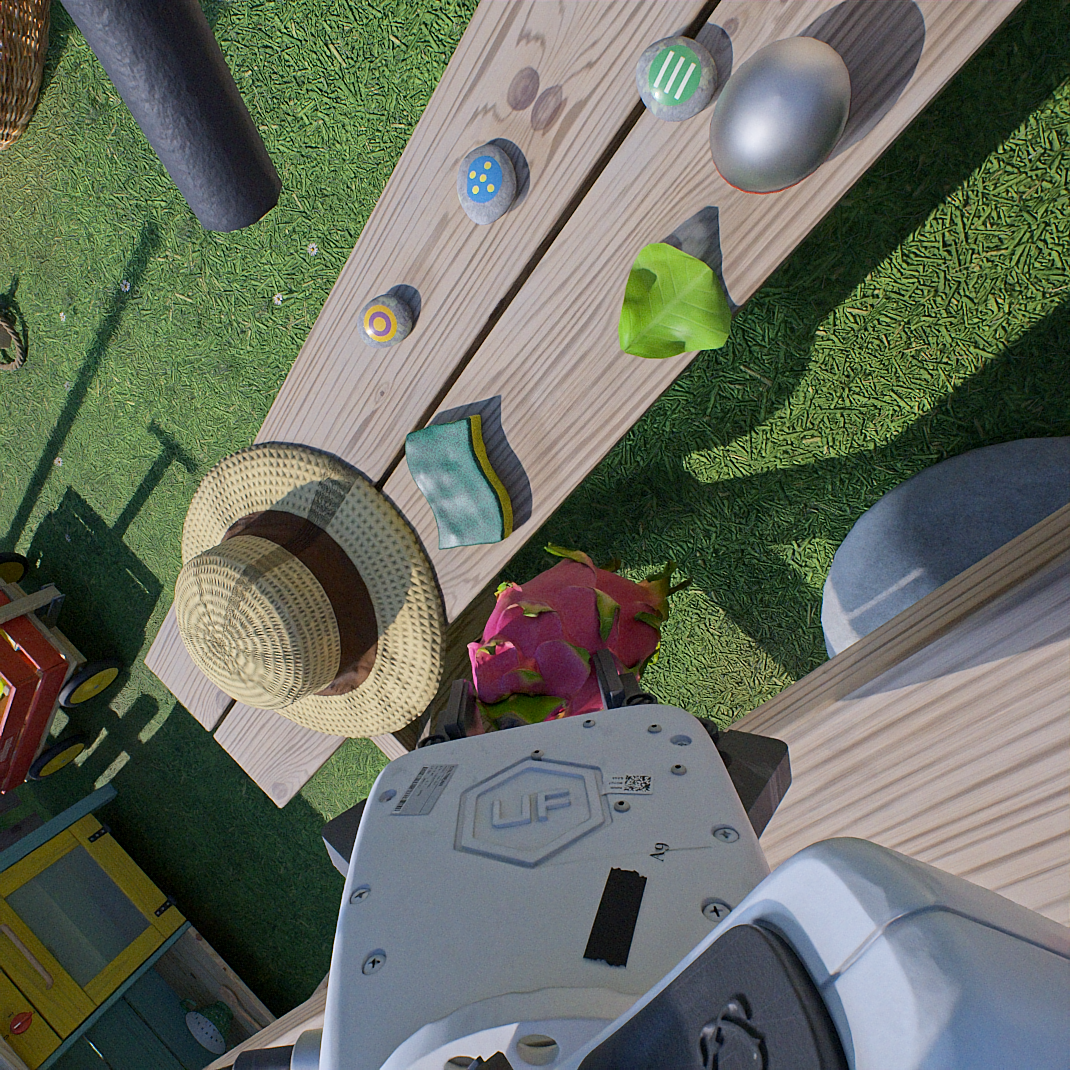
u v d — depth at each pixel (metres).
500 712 0.237
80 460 1.426
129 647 1.587
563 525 0.979
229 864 1.726
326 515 0.596
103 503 1.442
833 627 0.821
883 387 0.744
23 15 1.028
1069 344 0.663
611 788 0.147
